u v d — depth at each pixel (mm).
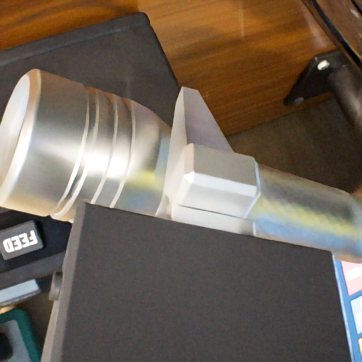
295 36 454
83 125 152
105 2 305
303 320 98
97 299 90
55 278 103
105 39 308
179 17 353
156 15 340
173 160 142
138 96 297
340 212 207
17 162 145
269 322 96
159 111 295
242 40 422
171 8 339
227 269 102
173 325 90
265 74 511
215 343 90
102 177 156
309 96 609
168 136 171
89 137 154
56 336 84
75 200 156
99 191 157
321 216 202
